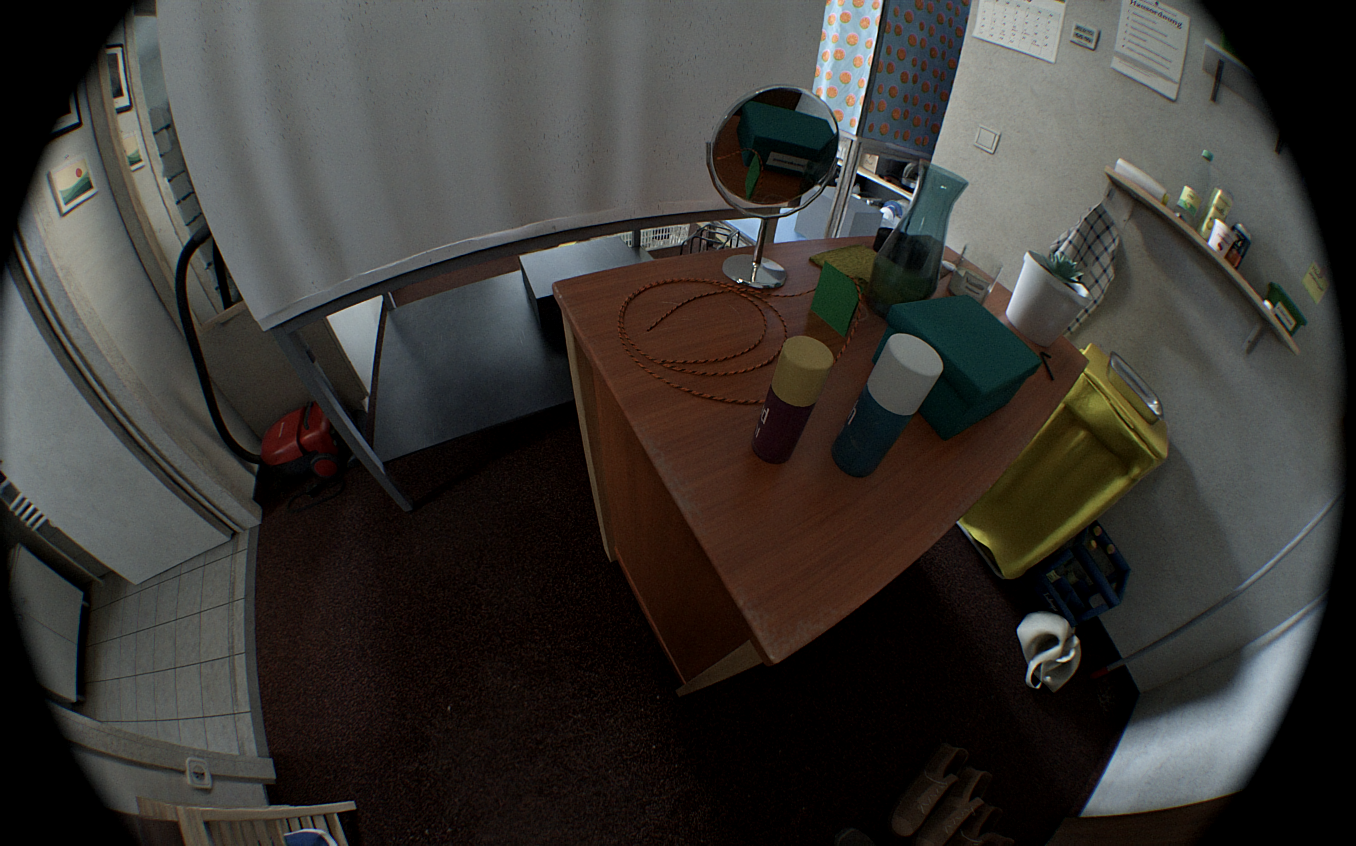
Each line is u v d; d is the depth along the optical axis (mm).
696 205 788
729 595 241
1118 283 606
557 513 1131
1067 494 749
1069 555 797
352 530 1013
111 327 327
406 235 557
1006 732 670
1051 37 406
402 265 595
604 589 995
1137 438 509
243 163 298
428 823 525
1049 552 807
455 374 1162
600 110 552
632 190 696
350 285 561
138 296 431
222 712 501
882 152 1205
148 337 492
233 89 205
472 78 420
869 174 2433
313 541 963
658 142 642
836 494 288
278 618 771
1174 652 453
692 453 307
